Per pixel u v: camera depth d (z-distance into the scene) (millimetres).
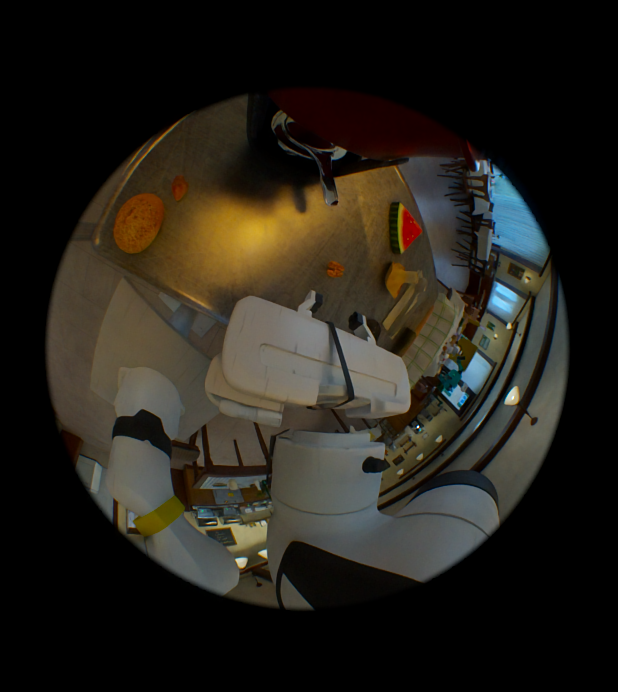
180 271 135
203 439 994
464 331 3898
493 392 2121
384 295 314
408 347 452
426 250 291
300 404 103
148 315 150
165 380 209
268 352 107
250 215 137
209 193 93
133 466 63
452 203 1037
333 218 179
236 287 186
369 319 328
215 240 137
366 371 138
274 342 109
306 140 57
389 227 217
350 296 276
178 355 211
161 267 117
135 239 61
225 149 55
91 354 386
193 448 929
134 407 123
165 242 102
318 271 224
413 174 670
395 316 367
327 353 126
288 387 100
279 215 151
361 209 180
